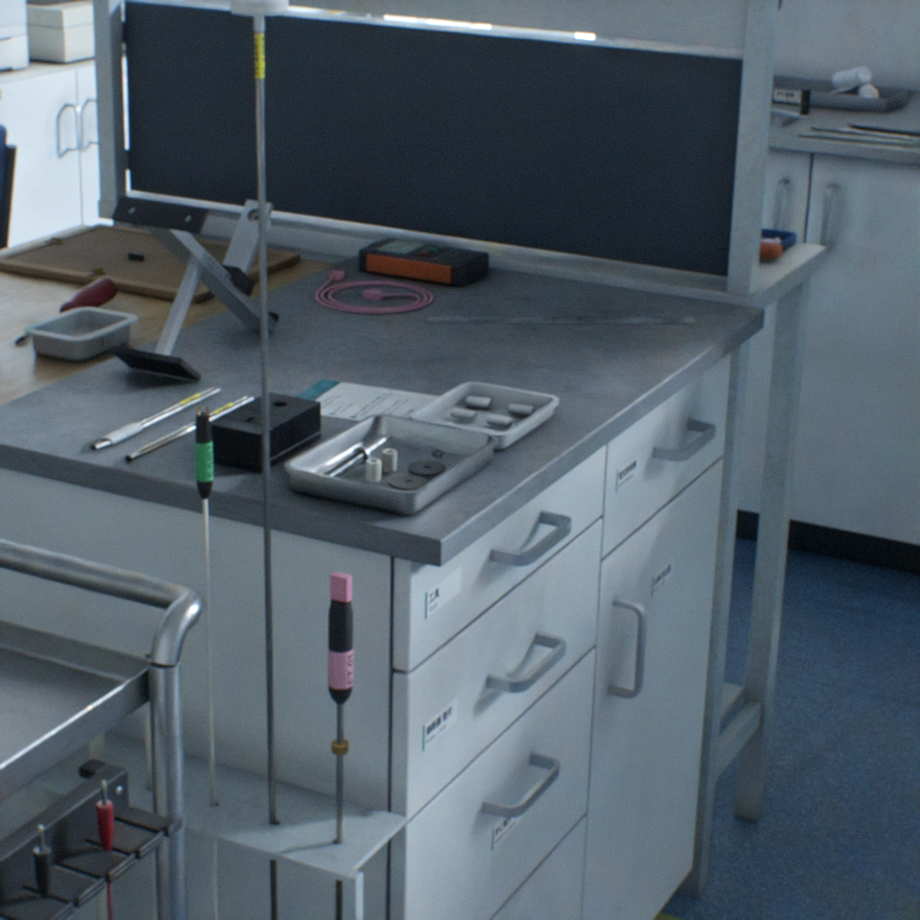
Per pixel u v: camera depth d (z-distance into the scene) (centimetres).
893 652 352.2
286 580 177.2
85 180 504.9
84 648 148.7
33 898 128.9
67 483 185.9
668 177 246.6
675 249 249.1
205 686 185.5
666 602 235.4
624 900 241.6
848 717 328.2
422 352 218.0
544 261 257.2
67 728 136.8
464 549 171.7
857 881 280.6
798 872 282.5
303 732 181.7
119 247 267.0
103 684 147.0
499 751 196.4
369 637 174.8
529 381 209.1
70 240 270.0
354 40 261.3
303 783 183.5
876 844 290.2
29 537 190.2
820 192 364.1
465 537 171.3
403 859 180.9
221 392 203.2
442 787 185.3
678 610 240.1
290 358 214.8
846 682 340.4
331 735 180.2
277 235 272.5
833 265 367.1
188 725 188.0
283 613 178.5
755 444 385.4
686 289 246.7
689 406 230.1
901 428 370.5
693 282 249.0
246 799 179.5
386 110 262.2
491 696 192.0
